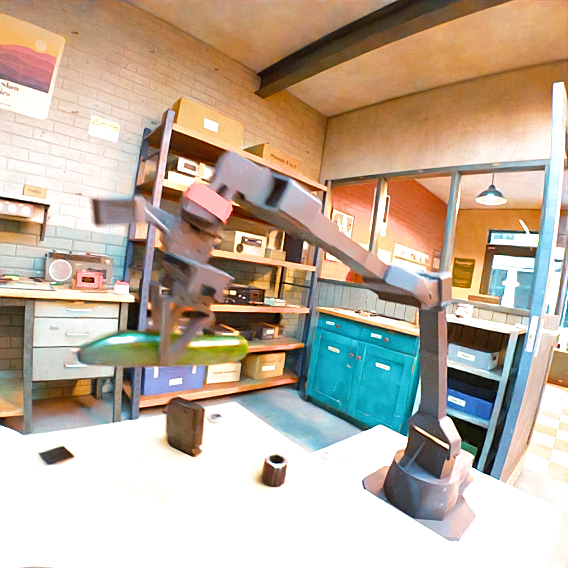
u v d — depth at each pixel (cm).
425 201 526.7
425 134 254.6
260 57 246.4
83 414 190.9
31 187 156.2
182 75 227.9
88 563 12.1
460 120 232.2
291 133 309.4
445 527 47.1
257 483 43.1
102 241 212.0
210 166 258.0
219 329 254.7
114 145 206.3
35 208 166.1
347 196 382.5
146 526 31.9
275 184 35.0
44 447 41.3
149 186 206.0
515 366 196.2
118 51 194.7
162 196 230.9
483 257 568.6
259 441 54.7
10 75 156.5
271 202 34.3
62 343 156.0
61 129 182.4
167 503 36.2
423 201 521.4
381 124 287.5
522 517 50.7
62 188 189.8
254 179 32.4
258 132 283.5
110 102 198.8
